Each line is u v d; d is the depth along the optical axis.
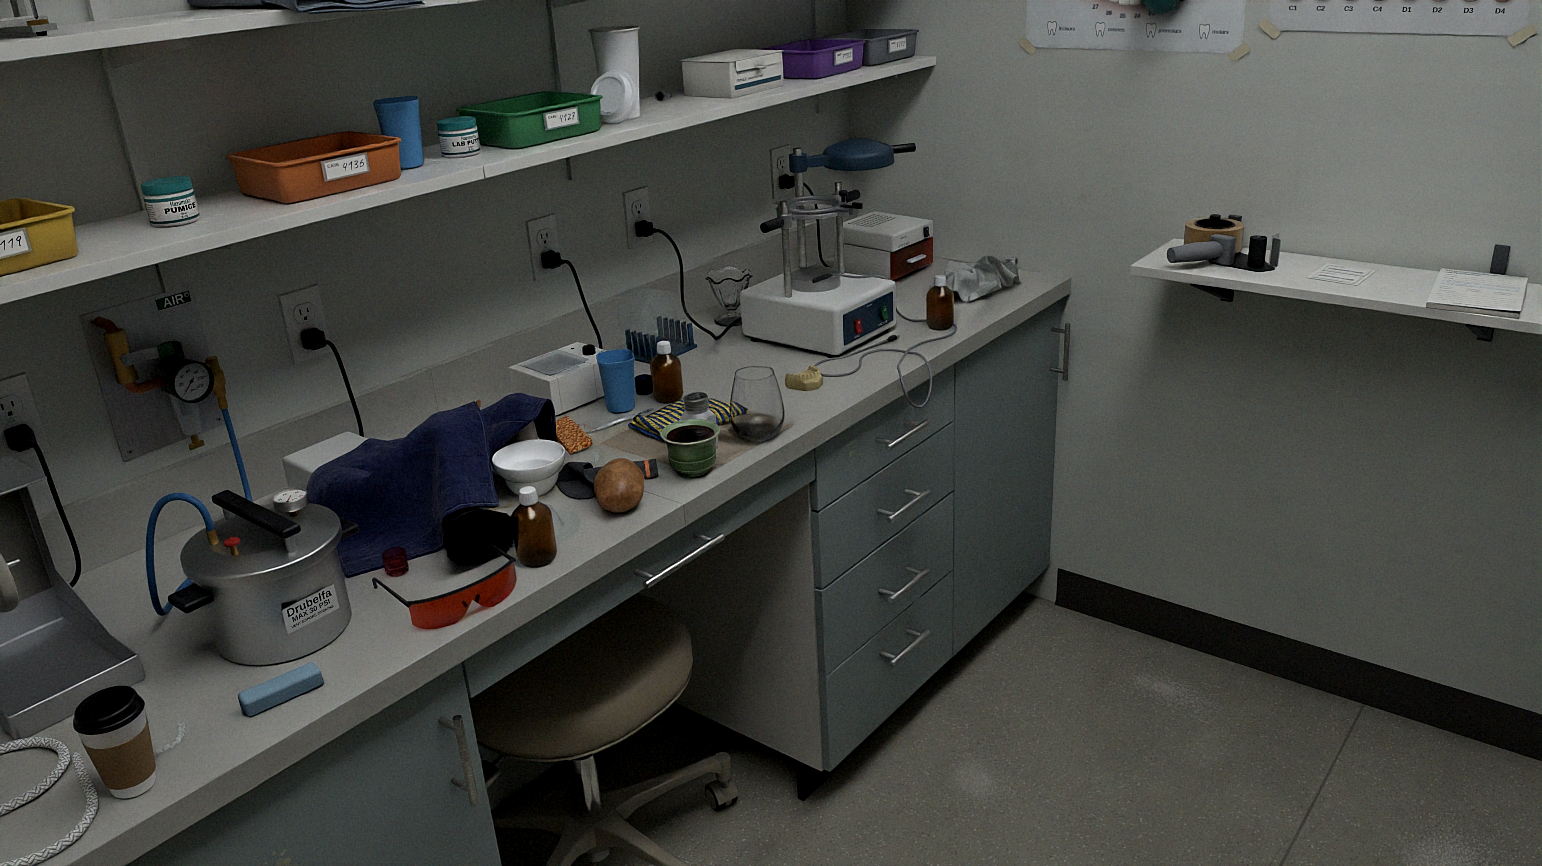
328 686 1.368
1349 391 2.359
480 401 2.048
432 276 2.026
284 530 1.363
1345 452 2.407
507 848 2.310
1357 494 2.422
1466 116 2.063
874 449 2.178
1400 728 2.481
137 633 1.495
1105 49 2.427
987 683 2.711
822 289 2.303
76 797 1.209
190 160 1.661
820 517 2.082
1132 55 2.396
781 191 2.724
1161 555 2.763
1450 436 2.268
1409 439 2.318
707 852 2.272
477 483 1.637
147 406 1.683
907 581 2.389
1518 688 2.351
